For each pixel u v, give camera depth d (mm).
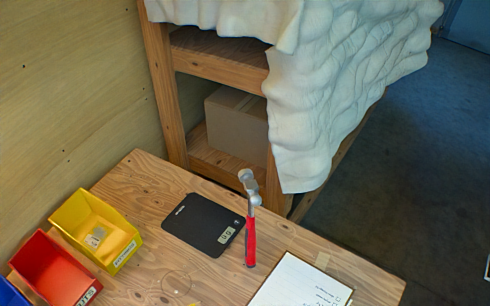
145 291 930
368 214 1909
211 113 1302
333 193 1991
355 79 963
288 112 860
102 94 1043
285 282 930
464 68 2992
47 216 1099
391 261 1746
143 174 1162
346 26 742
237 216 1036
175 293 927
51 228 1050
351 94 950
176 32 1073
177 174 1157
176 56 1037
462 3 3000
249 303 900
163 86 1138
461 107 2559
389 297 908
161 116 1287
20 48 701
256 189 679
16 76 735
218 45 998
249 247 866
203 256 986
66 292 924
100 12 839
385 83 1162
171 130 1324
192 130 1539
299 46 697
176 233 1007
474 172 2117
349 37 837
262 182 1360
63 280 945
